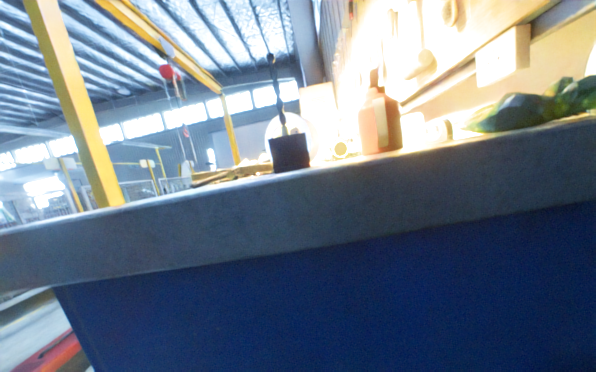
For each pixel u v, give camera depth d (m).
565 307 0.109
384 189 0.079
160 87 12.660
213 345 0.124
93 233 0.089
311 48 3.402
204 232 0.086
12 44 7.319
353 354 0.121
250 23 8.356
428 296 0.111
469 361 0.119
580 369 0.117
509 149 0.074
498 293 0.109
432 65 0.540
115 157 14.001
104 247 0.090
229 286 0.114
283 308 0.116
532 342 0.115
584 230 0.099
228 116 3.288
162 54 1.952
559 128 0.072
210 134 6.204
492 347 0.116
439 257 0.106
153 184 2.994
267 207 0.083
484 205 0.079
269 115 13.024
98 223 0.088
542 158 0.074
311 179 0.080
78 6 6.310
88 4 6.071
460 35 0.430
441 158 0.076
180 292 0.117
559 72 0.383
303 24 3.329
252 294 0.115
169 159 13.874
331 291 0.112
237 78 12.381
